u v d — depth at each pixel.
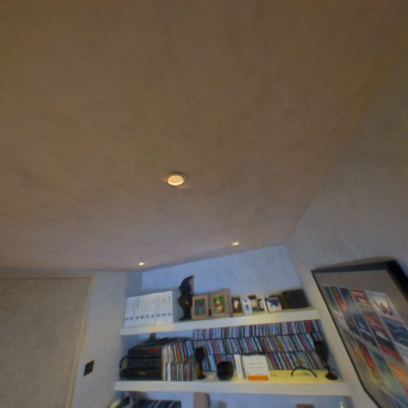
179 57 0.239
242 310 1.700
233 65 0.257
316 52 0.257
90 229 0.753
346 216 0.566
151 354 1.644
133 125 0.324
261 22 0.218
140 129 0.334
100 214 0.636
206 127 0.351
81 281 1.591
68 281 1.487
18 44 0.205
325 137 0.429
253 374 1.342
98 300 1.708
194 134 0.363
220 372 1.408
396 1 0.218
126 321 1.904
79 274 1.590
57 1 0.180
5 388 1.009
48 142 0.331
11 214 0.549
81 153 0.366
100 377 1.527
